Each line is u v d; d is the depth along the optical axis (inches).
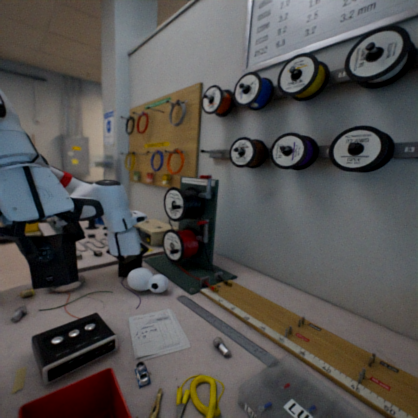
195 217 35.99
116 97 64.33
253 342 21.00
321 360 18.87
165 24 49.34
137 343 20.14
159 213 58.35
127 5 61.78
